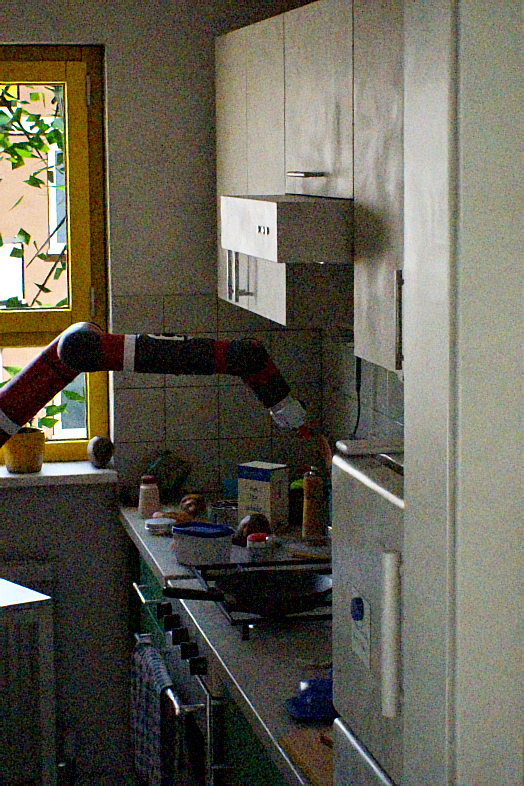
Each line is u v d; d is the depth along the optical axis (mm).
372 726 2328
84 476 4995
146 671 3983
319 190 3789
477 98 1734
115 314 5074
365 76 3397
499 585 1799
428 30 1797
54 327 5118
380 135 3308
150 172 5052
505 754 1823
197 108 5055
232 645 3605
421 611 1891
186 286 5111
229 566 4134
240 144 4615
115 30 4986
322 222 3521
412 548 1916
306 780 2806
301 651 3531
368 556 2318
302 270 4150
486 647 1805
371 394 4672
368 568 2321
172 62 5026
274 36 4171
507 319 1767
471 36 1726
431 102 1795
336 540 2485
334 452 5088
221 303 5128
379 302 3354
